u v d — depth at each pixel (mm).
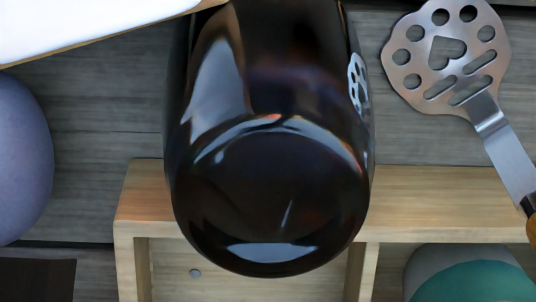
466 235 299
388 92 322
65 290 99
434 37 310
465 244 335
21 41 257
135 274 306
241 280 361
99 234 356
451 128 332
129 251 299
